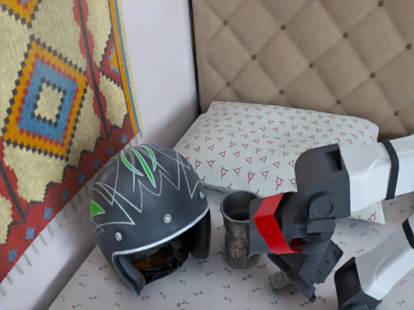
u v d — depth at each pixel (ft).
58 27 2.086
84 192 2.672
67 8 2.122
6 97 1.792
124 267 1.960
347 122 3.144
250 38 3.583
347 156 1.256
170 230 1.795
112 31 2.638
